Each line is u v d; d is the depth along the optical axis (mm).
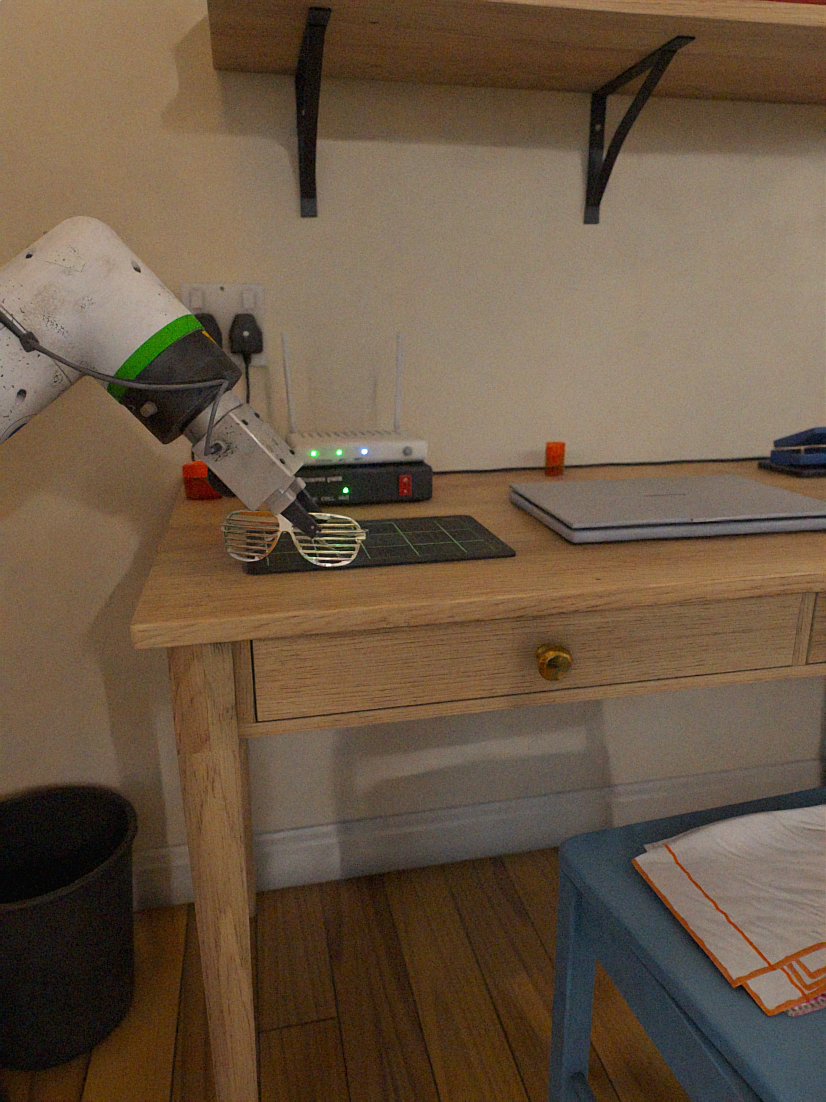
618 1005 1149
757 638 780
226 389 696
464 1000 1158
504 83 1097
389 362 1194
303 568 732
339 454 990
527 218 1180
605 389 1282
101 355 651
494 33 913
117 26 1005
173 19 1016
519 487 995
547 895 1369
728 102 1198
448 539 831
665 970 654
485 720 1406
